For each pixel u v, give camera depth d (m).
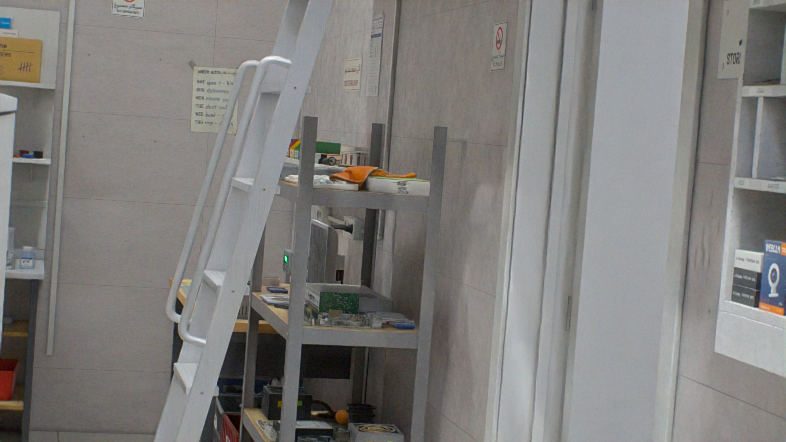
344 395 5.990
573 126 4.012
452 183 4.622
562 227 4.024
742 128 2.372
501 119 4.170
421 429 4.559
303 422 4.757
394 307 5.258
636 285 4.053
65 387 7.281
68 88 7.178
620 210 4.021
